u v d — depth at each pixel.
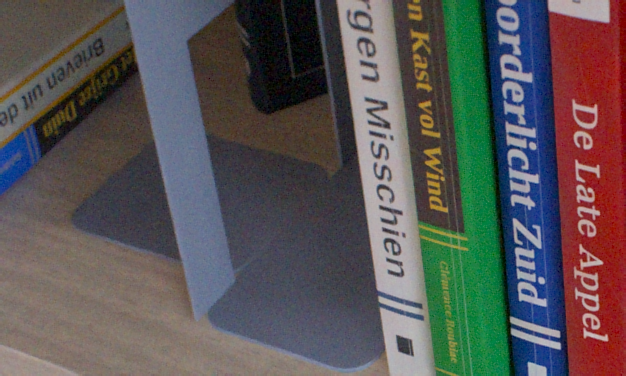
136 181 0.608
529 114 0.422
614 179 0.414
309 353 0.518
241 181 0.603
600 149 0.409
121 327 0.538
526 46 0.410
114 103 0.661
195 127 0.510
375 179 0.457
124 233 0.580
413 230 0.463
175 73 0.494
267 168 0.609
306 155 0.618
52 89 0.610
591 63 0.395
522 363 0.479
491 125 0.438
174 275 0.560
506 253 0.458
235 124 0.640
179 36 0.491
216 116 0.646
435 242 0.450
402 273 0.474
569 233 0.432
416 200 0.445
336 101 0.590
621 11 0.387
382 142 0.447
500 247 0.462
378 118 0.442
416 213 0.459
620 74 0.396
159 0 0.478
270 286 0.549
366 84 0.438
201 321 0.538
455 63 0.412
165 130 0.495
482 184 0.441
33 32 0.620
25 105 0.597
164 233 0.578
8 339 0.537
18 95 0.593
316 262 0.558
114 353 0.527
